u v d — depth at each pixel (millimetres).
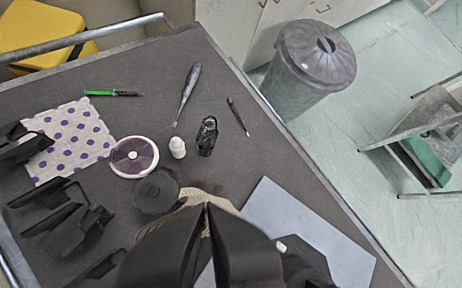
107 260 300
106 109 409
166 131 426
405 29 2371
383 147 1655
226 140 454
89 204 331
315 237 424
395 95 1918
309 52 929
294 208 433
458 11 2925
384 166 1590
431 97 1652
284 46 951
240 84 516
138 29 1202
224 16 784
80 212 288
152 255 61
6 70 897
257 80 1549
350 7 1599
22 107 371
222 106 481
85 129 385
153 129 420
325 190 477
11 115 363
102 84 424
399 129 1427
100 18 1018
